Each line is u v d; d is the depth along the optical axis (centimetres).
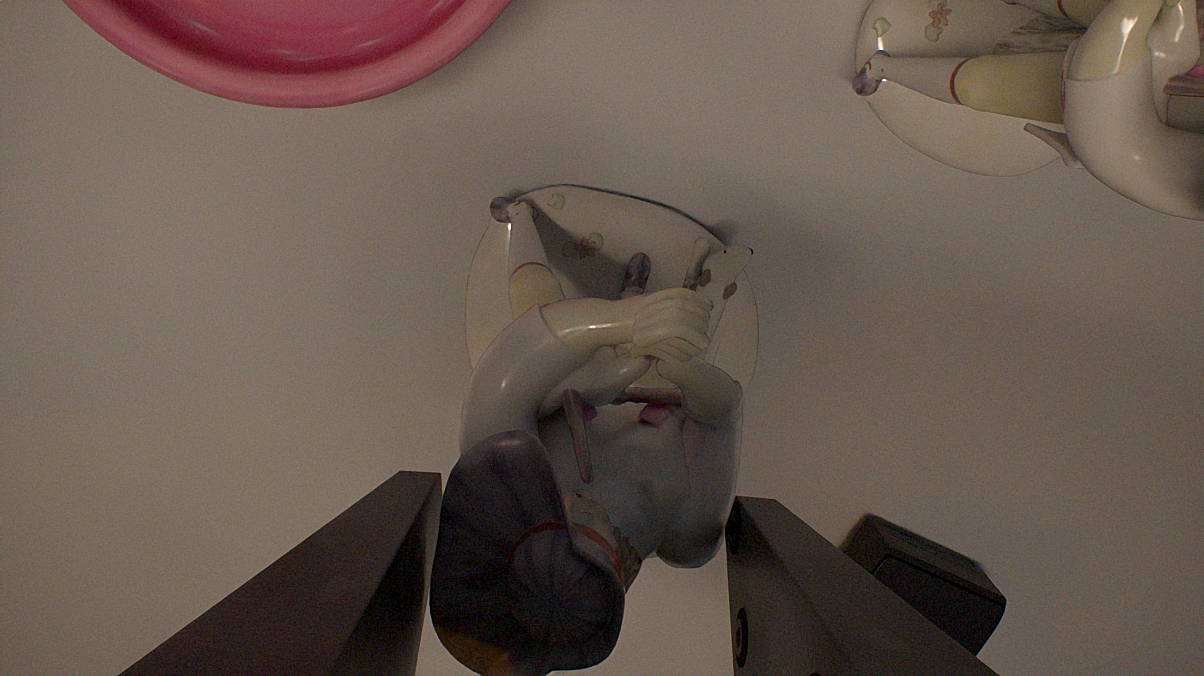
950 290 28.0
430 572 15.0
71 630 28.8
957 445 29.6
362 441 27.8
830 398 28.7
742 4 25.0
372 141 25.2
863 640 9.8
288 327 26.5
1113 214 27.7
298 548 11.2
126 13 21.2
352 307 26.5
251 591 9.8
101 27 21.0
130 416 26.9
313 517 28.4
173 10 22.5
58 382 26.4
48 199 24.9
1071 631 32.2
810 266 27.4
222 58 21.9
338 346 26.8
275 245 25.8
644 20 24.9
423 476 15.0
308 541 11.5
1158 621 32.4
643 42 25.0
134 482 27.6
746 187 26.5
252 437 27.5
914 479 29.9
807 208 26.8
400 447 28.0
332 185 25.5
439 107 25.1
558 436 16.6
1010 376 29.0
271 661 8.2
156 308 26.1
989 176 27.0
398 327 26.8
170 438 27.2
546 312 16.1
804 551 12.8
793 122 26.0
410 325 26.8
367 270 26.3
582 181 26.0
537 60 24.9
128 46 21.2
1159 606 32.2
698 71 25.4
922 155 26.7
